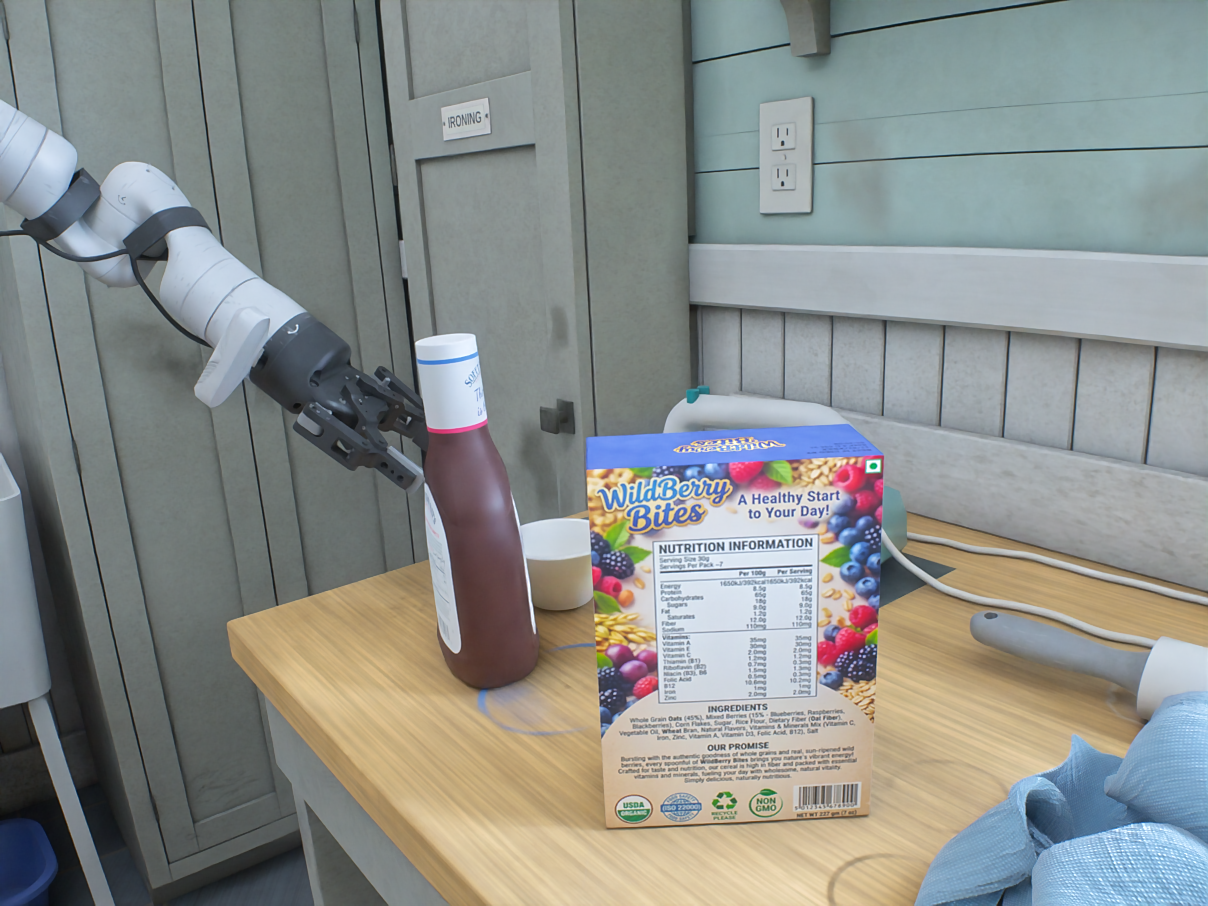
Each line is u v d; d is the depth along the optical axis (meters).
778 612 0.451
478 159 1.110
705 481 0.433
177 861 1.621
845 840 0.465
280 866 1.791
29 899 1.536
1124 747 0.518
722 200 1.054
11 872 1.726
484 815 0.502
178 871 1.625
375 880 0.613
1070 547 0.785
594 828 0.487
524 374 1.124
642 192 1.026
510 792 0.521
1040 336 0.791
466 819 0.500
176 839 1.613
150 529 1.508
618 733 0.469
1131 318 0.706
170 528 1.527
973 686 0.598
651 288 1.059
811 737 0.469
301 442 1.639
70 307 1.371
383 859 0.589
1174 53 0.657
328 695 0.636
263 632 0.737
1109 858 0.342
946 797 0.491
